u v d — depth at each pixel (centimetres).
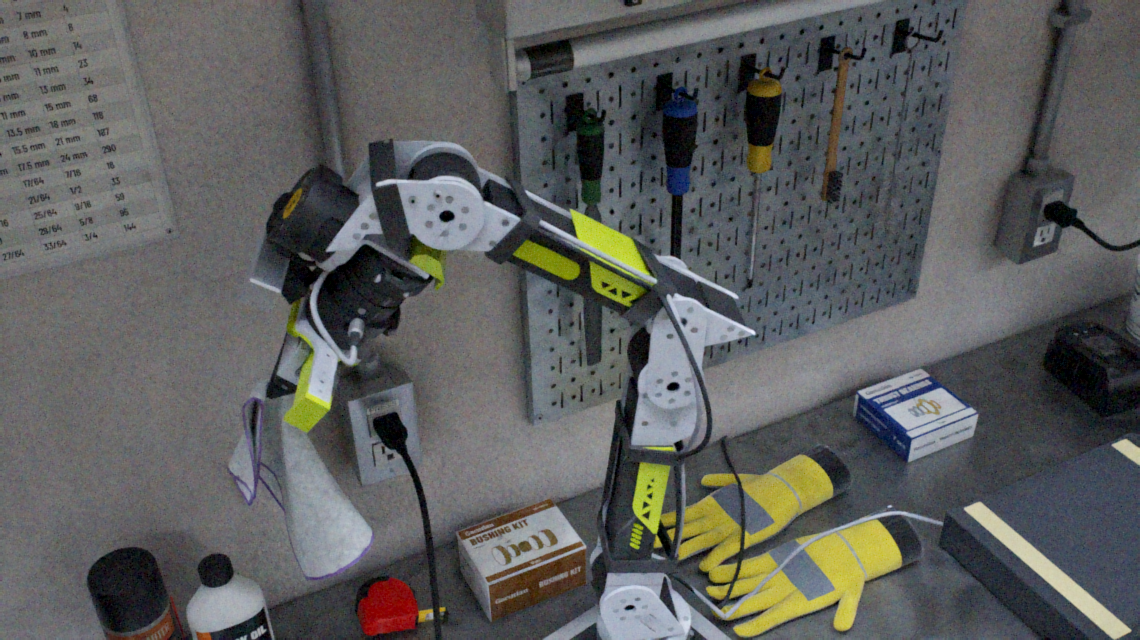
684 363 94.4
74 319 103.6
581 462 143.1
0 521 110.5
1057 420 154.0
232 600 113.0
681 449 100.8
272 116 102.5
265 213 106.9
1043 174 151.6
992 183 152.0
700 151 124.3
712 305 94.2
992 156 149.3
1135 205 169.2
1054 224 154.2
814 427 154.2
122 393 109.5
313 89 102.9
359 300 88.3
